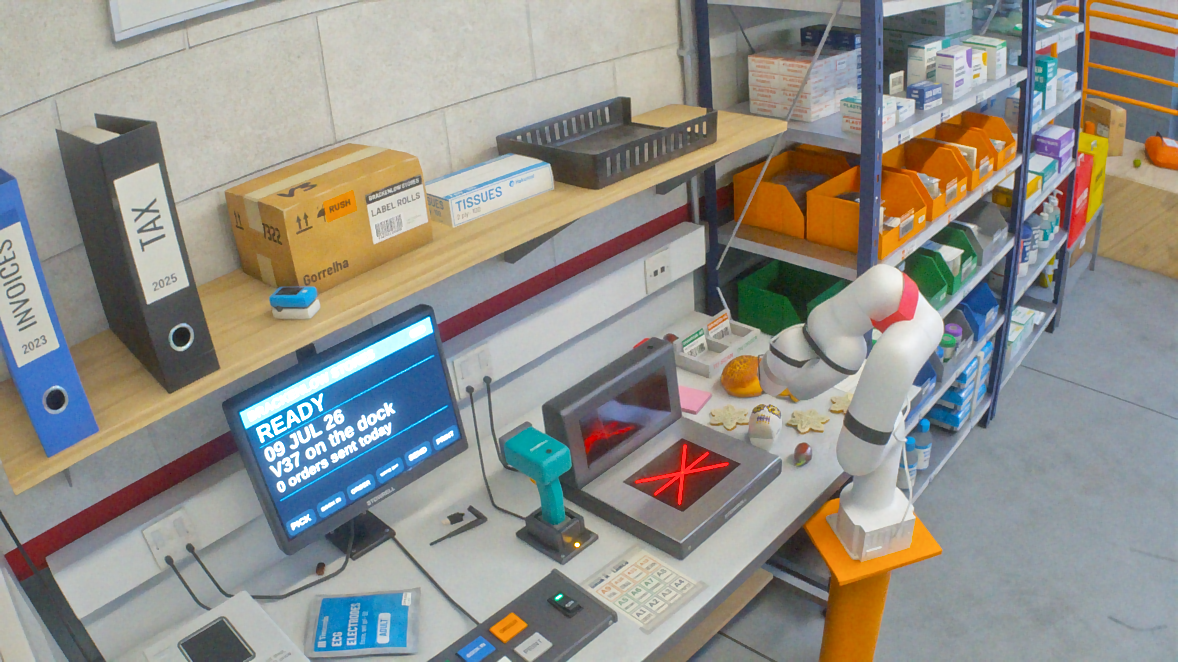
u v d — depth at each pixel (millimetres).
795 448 1612
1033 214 3138
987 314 2715
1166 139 4351
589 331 1920
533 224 1313
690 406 1799
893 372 1224
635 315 2025
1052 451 2925
